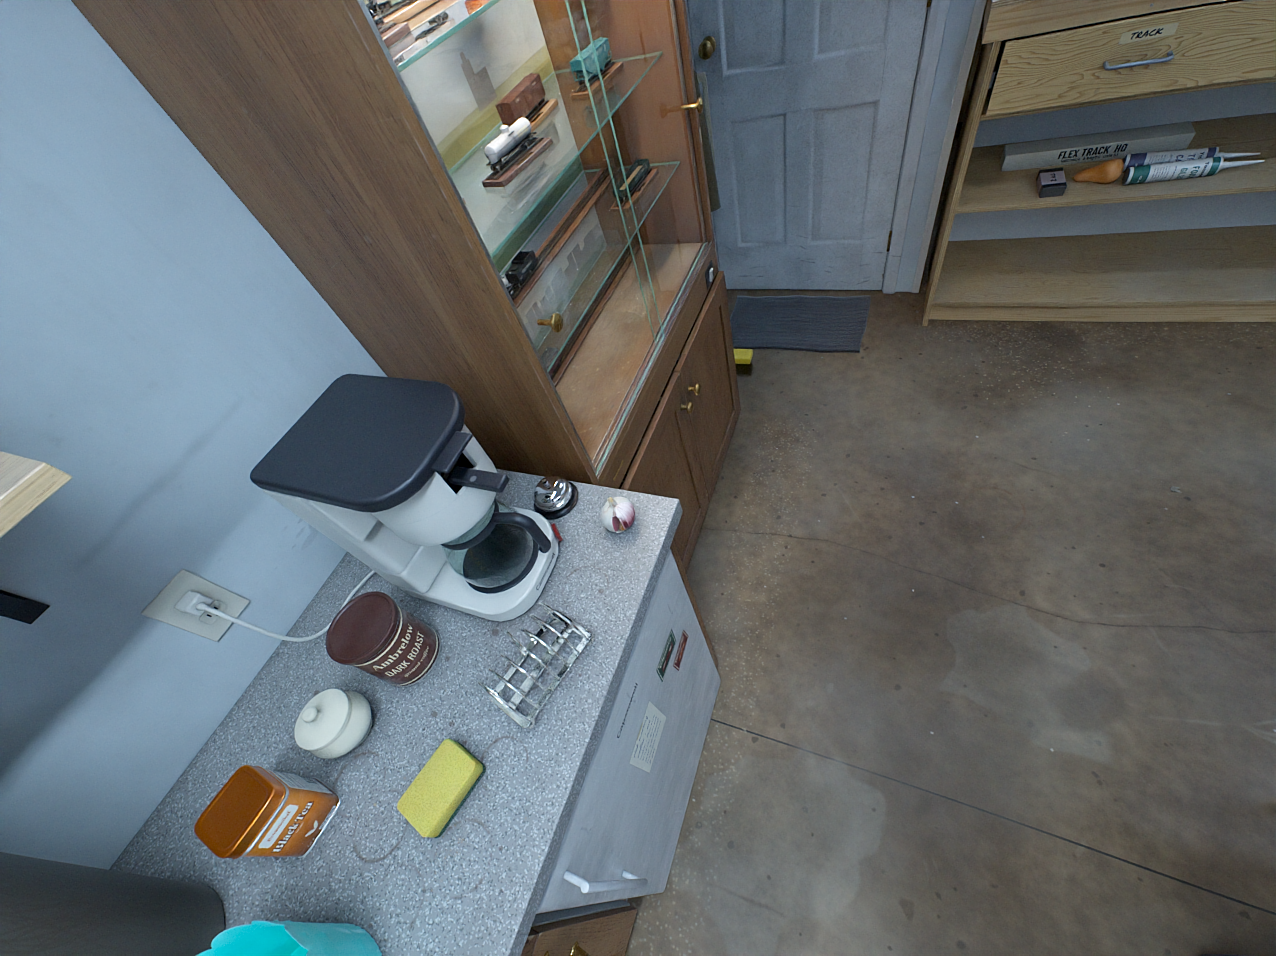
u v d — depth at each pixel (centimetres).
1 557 59.1
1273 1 126.5
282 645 88.0
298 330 83.6
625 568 81.3
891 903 119.2
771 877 126.6
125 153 63.2
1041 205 175.0
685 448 152.4
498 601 78.3
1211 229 201.3
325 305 87.0
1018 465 175.2
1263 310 183.5
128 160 63.5
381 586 90.5
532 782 66.0
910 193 204.8
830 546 173.7
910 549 166.7
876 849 125.2
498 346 80.6
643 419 125.0
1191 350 186.1
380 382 67.1
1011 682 138.9
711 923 124.2
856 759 136.7
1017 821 122.5
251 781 62.6
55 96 57.8
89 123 60.3
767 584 171.1
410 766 70.8
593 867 78.9
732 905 125.3
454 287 73.1
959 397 197.2
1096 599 146.0
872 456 190.7
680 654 105.9
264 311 78.7
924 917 116.7
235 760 77.5
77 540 64.3
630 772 88.2
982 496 171.6
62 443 61.9
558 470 107.0
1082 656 138.8
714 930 123.4
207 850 70.7
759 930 121.6
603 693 70.5
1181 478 160.5
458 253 67.6
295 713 79.7
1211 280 187.1
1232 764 120.6
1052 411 184.4
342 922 61.9
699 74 178.7
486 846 62.9
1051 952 109.9
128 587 69.3
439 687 76.7
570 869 70.9
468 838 63.9
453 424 59.1
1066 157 182.2
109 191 62.4
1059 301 197.9
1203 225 202.1
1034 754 129.0
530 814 63.8
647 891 111.0
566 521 89.4
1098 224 211.8
